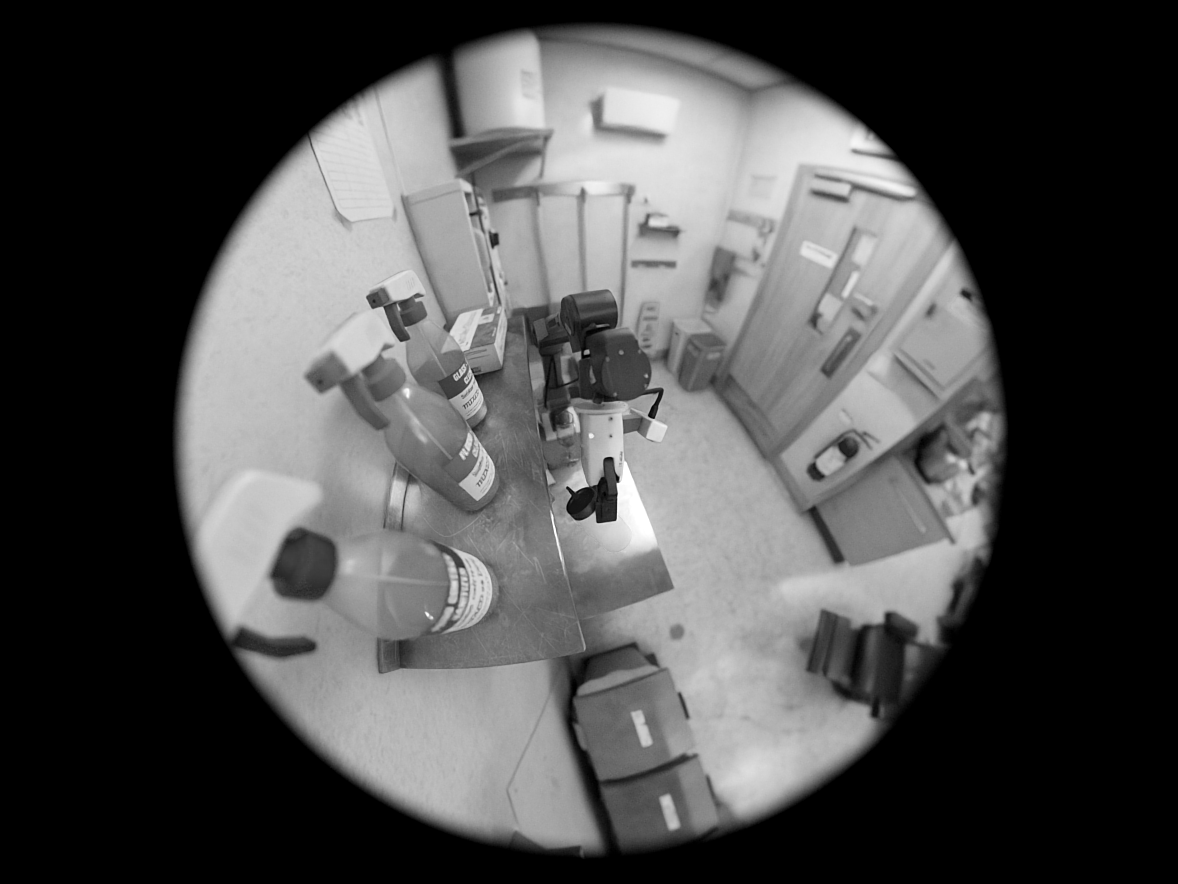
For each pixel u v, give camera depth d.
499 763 0.196
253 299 0.079
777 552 1.322
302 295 0.133
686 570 1.321
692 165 1.026
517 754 0.250
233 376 0.072
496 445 0.345
